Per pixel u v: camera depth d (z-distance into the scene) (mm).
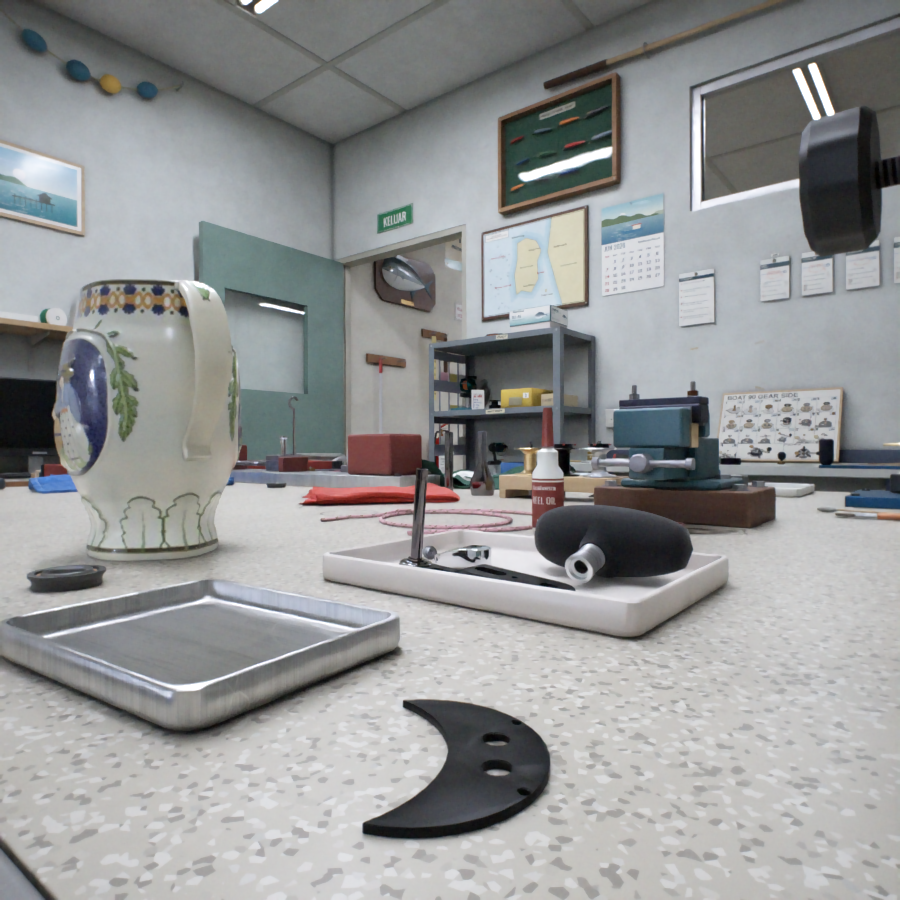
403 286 4751
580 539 312
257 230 3820
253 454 3660
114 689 165
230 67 3411
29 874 105
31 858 107
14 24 2836
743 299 2677
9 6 2821
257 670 165
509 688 181
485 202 3499
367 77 3508
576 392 3162
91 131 3088
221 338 373
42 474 1516
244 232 3751
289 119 3954
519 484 833
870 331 2399
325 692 179
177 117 3429
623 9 2971
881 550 414
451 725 153
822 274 2486
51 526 560
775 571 347
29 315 2664
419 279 4904
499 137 3378
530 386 3327
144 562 382
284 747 146
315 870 104
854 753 142
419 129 3795
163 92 3368
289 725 158
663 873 102
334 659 188
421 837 112
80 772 135
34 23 2898
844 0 2445
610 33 3040
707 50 2762
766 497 568
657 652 212
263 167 3854
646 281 2932
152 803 123
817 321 2508
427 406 5045
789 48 2564
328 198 4252
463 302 3602
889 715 162
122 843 111
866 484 2409
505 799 121
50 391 2806
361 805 122
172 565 372
